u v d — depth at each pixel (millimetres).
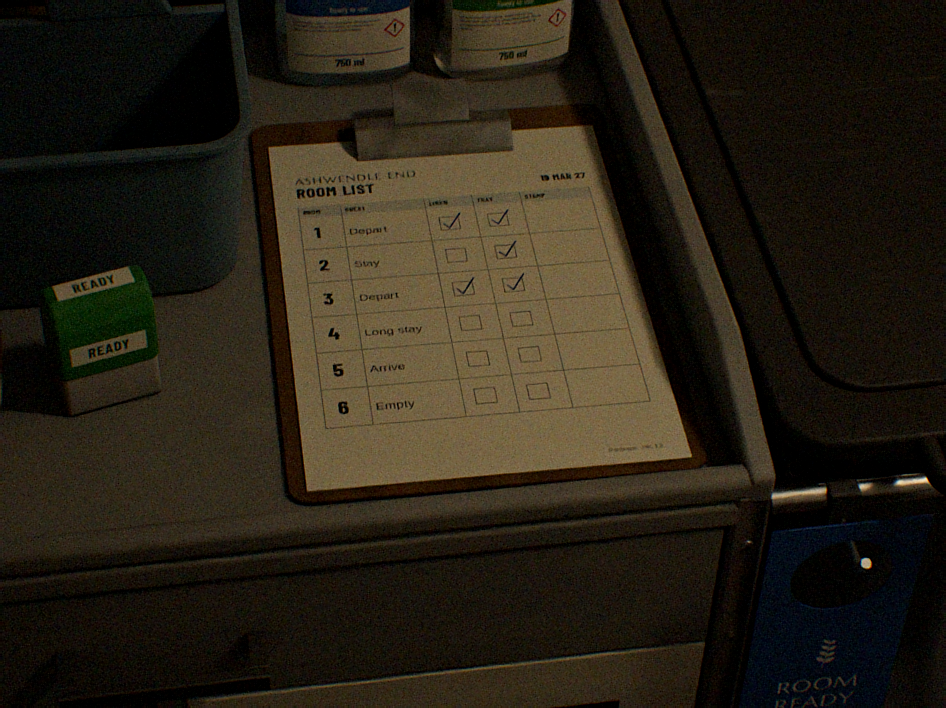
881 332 1129
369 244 1229
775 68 1306
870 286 1156
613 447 1112
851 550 1093
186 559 1054
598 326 1181
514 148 1300
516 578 1107
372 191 1265
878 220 1199
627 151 1299
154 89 1241
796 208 1205
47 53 1210
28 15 1238
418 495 1088
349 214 1249
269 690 1143
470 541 1076
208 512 1077
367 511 1056
